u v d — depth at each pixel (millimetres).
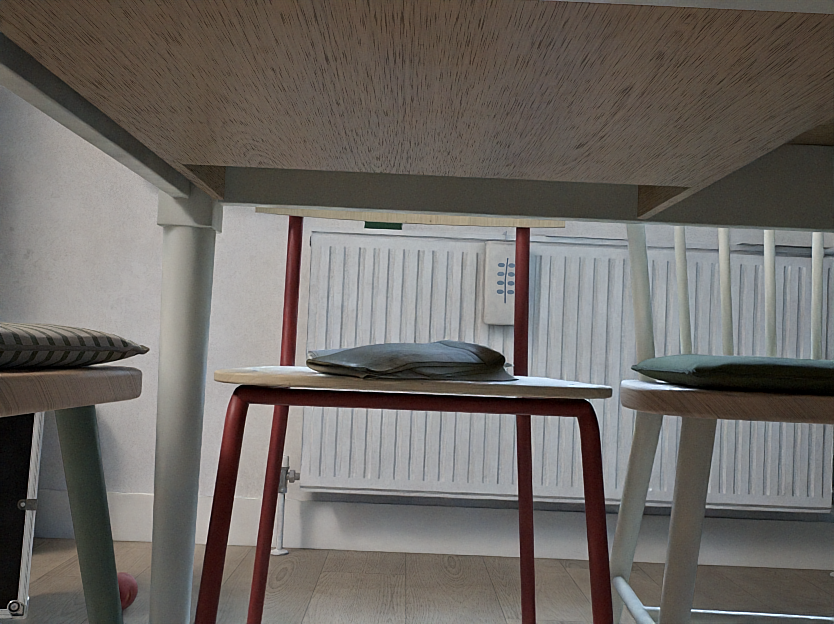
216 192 998
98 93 610
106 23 473
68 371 723
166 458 1036
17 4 452
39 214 2317
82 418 865
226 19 460
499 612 1788
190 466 1043
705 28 444
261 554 1232
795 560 2294
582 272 2201
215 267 2318
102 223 2318
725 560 2292
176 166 853
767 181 1073
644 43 469
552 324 2194
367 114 634
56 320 2308
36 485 1313
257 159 805
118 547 2203
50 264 2313
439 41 479
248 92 592
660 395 986
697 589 2038
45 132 2325
